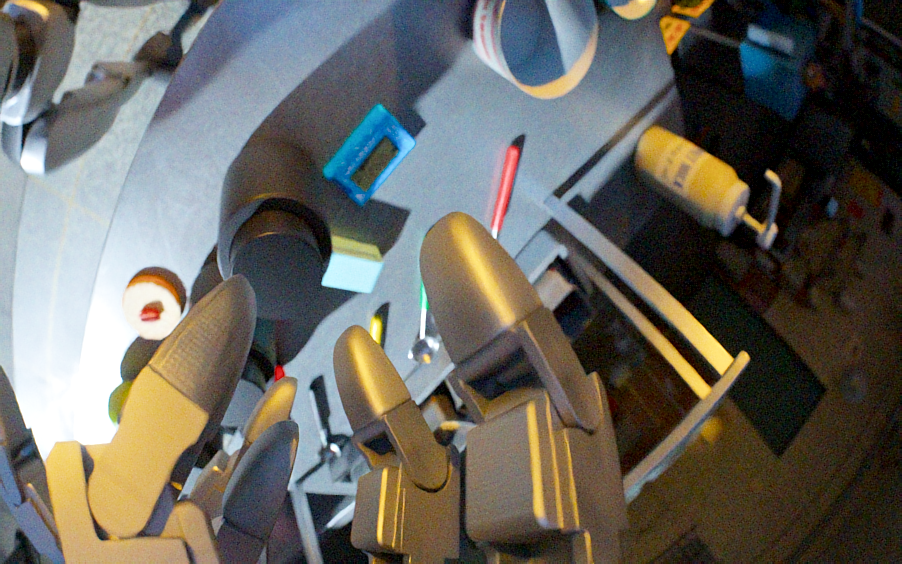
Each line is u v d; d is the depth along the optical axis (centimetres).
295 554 86.3
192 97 22.4
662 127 49.4
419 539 8.8
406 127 33.2
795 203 297.2
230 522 7.6
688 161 41.7
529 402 6.5
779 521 209.3
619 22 34.8
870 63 191.5
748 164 267.2
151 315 28.7
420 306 47.2
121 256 25.7
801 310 267.0
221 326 5.9
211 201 28.2
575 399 6.9
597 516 5.4
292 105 27.1
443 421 51.7
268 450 8.4
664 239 253.3
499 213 43.2
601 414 7.4
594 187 50.3
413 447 10.5
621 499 6.2
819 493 186.1
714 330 346.5
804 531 182.2
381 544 8.5
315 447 57.0
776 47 75.9
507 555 6.4
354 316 44.2
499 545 6.4
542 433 6.2
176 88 21.2
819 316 248.0
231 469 12.3
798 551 162.6
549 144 42.0
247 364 25.5
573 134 42.6
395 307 46.5
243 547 7.5
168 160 24.0
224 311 6.1
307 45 24.7
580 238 42.5
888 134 206.6
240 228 20.5
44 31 13.5
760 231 34.7
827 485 182.6
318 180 27.4
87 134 32.1
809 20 159.9
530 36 31.9
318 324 42.3
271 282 21.0
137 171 22.9
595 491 5.8
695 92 172.0
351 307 43.2
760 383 288.1
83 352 27.4
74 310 88.3
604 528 5.4
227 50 21.8
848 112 280.5
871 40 102.3
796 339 263.6
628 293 273.4
